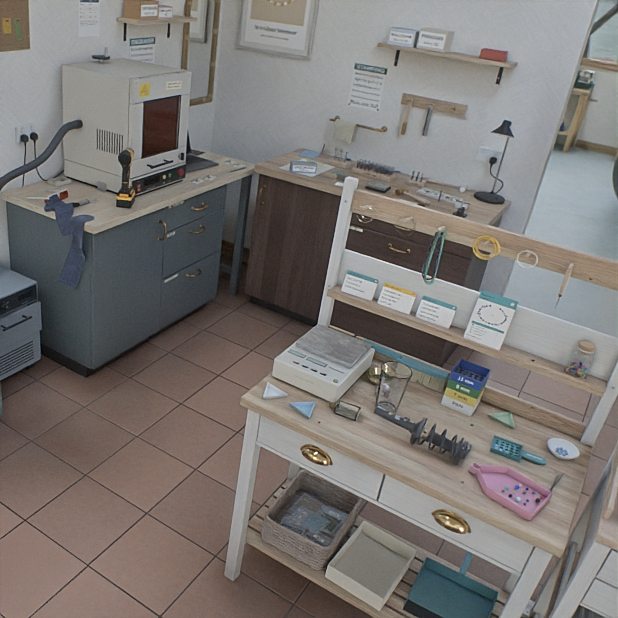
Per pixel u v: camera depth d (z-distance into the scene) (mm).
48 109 3231
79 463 2787
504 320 1849
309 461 1900
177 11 3744
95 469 2763
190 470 2801
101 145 3149
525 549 1588
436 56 3456
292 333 3882
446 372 2007
